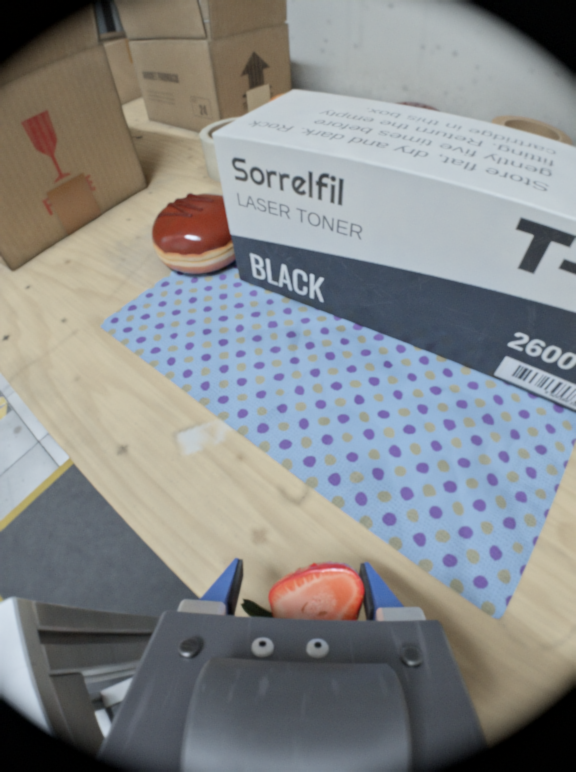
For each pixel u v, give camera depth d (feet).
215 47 1.406
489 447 0.734
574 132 1.435
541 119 1.498
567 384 0.720
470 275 0.675
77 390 0.888
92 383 0.897
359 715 0.202
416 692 0.260
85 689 0.581
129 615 0.922
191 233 0.996
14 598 0.536
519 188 0.554
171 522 0.691
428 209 0.627
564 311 0.616
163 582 3.173
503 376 0.805
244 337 0.951
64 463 3.922
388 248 0.732
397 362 0.874
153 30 1.490
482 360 0.807
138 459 0.771
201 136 1.382
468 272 0.673
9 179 1.047
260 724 0.199
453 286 0.713
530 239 0.564
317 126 0.731
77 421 0.835
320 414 0.805
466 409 0.789
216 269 1.081
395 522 0.664
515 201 0.536
